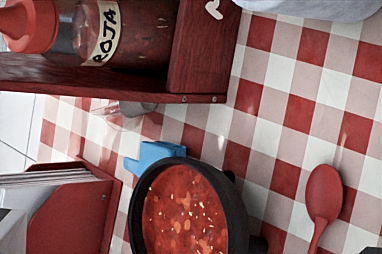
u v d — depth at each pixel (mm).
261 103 593
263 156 593
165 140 668
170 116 663
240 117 608
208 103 604
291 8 464
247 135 603
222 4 586
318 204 556
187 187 581
